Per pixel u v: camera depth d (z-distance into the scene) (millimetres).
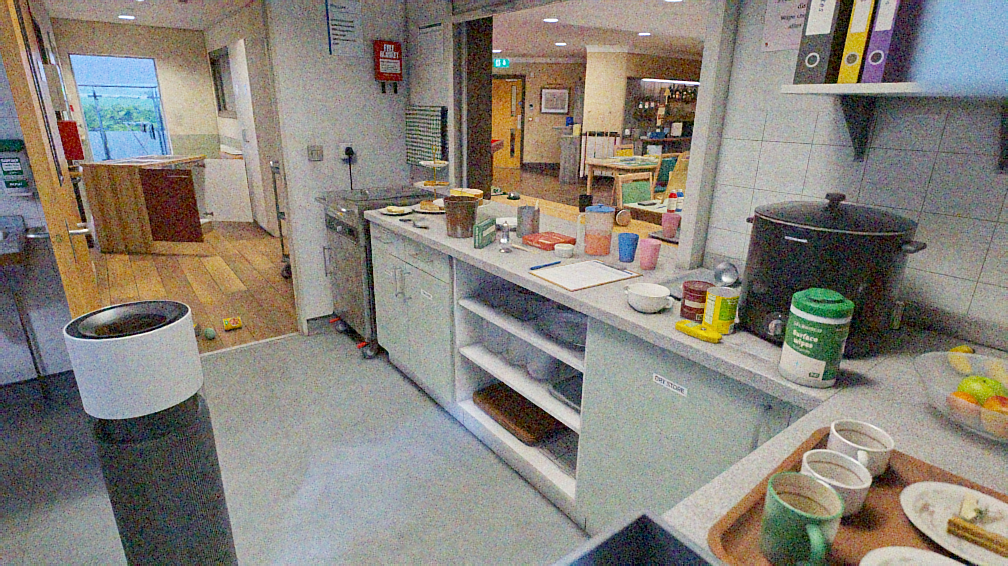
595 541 558
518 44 9430
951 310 1334
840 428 850
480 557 1751
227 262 4892
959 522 686
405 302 2597
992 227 1243
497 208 2889
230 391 2722
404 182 3525
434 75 3100
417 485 2076
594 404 1610
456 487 2070
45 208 1673
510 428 2152
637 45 9233
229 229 6148
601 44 9190
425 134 3144
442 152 3124
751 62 1622
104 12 6804
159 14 6878
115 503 1231
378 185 3419
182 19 7268
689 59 10463
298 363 3027
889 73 1153
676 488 1407
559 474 1932
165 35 8107
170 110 8399
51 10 6729
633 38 8323
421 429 2435
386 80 3227
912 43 1181
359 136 3258
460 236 2219
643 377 1430
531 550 1783
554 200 8476
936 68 91
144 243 5121
